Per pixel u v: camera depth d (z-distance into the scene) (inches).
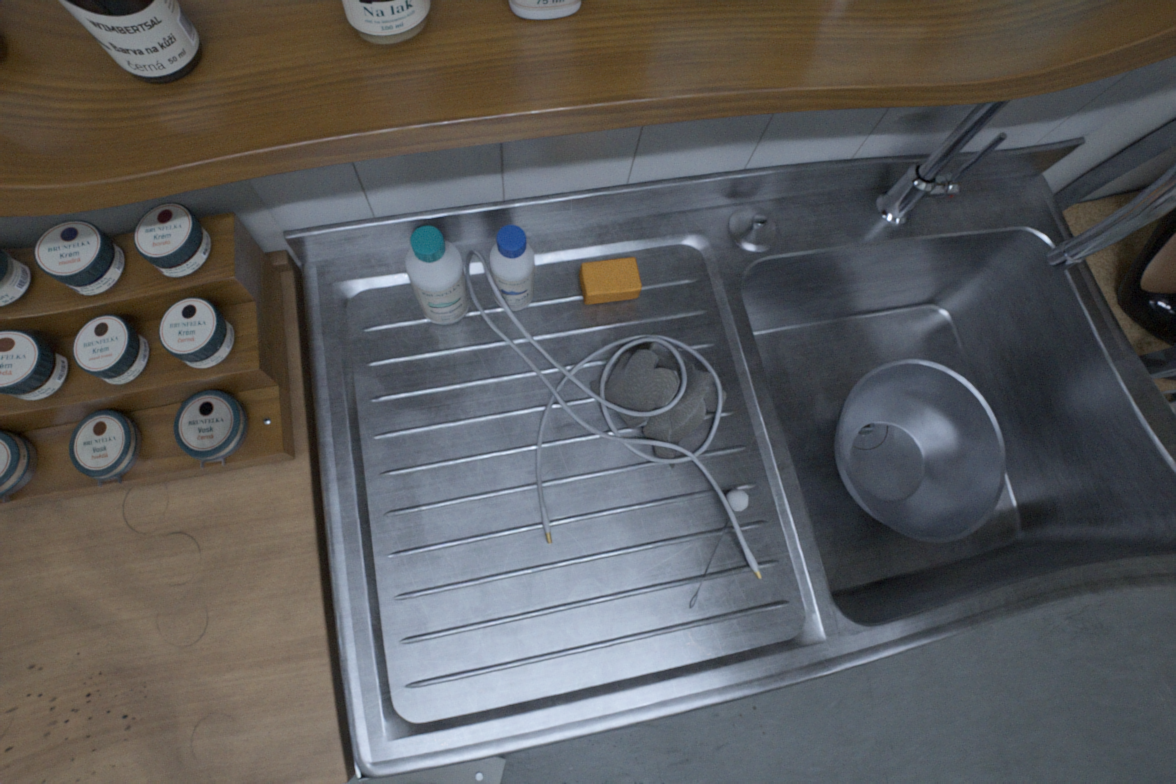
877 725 57.56
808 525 27.41
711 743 56.32
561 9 13.27
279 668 24.39
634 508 27.24
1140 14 14.65
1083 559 28.41
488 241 30.26
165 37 11.60
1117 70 15.16
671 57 13.45
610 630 25.85
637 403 27.43
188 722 23.48
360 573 25.57
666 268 30.80
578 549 26.68
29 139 11.83
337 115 12.44
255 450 25.40
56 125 11.97
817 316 40.17
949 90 14.22
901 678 58.95
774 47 13.79
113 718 23.33
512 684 25.02
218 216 23.78
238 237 24.04
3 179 11.55
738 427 28.73
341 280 29.15
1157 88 29.83
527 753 55.09
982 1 14.77
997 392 38.74
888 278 36.49
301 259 28.86
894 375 36.99
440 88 12.78
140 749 23.09
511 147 24.80
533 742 24.18
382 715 24.12
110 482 24.56
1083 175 36.91
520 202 28.25
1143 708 59.84
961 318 40.90
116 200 12.28
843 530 37.15
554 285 30.12
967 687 59.03
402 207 27.15
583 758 55.28
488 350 28.94
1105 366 31.21
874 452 38.60
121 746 23.09
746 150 28.07
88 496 25.63
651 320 29.87
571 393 28.63
